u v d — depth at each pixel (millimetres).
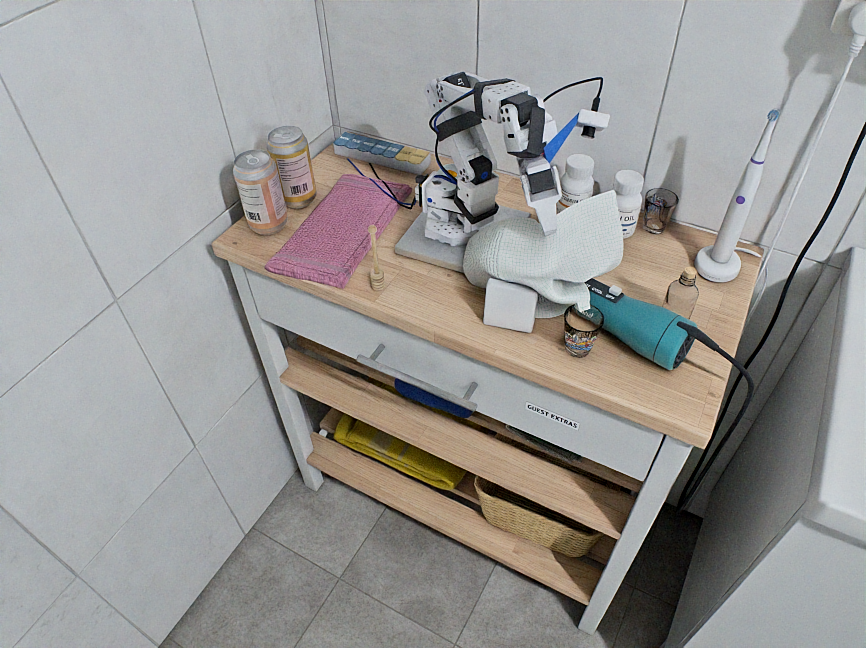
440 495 1403
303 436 1427
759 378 1141
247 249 1000
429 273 947
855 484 631
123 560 1140
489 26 956
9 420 832
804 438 784
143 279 963
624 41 871
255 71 1018
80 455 966
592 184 981
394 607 1387
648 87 897
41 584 978
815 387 827
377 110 1177
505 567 1442
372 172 1138
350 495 1581
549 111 1002
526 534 1302
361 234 994
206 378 1181
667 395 779
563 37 911
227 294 1152
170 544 1254
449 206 952
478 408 963
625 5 838
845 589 712
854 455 654
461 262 938
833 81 769
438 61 1042
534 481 1076
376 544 1490
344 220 1026
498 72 1001
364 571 1446
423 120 1140
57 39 714
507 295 831
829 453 657
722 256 903
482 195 896
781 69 792
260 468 1468
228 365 1227
